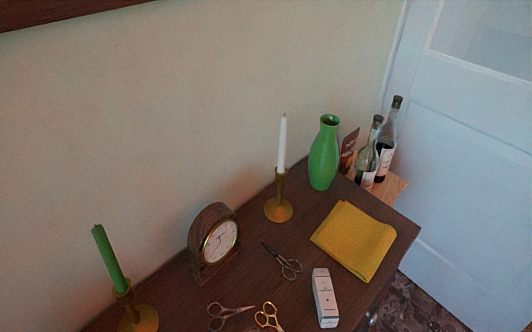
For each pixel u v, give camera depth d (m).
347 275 0.726
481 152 1.164
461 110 1.164
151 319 0.635
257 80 0.730
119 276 0.525
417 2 1.154
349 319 0.651
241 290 0.696
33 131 0.432
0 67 0.378
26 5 0.354
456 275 1.427
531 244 1.141
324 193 0.924
